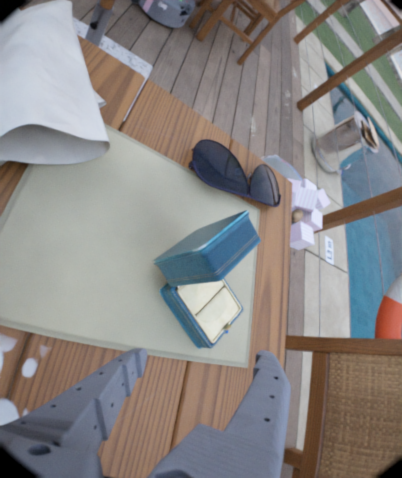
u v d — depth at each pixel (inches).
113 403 3.20
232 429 2.36
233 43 75.05
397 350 17.60
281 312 11.67
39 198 7.03
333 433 17.92
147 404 7.30
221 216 10.95
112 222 8.12
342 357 20.36
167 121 10.79
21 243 6.47
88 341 6.80
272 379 3.21
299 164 76.31
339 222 57.57
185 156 10.84
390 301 37.23
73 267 7.10
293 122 82.04
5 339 5.76
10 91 5.43
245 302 10.43
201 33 62.80
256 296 11.03
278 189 13.61
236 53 74.12
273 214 13.29
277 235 13.01
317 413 19.37
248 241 6.77
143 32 53.56
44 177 7.25
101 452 6.19
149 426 7.13
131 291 7.88
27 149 6.77
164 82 52.89
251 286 10.86
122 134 9.20
